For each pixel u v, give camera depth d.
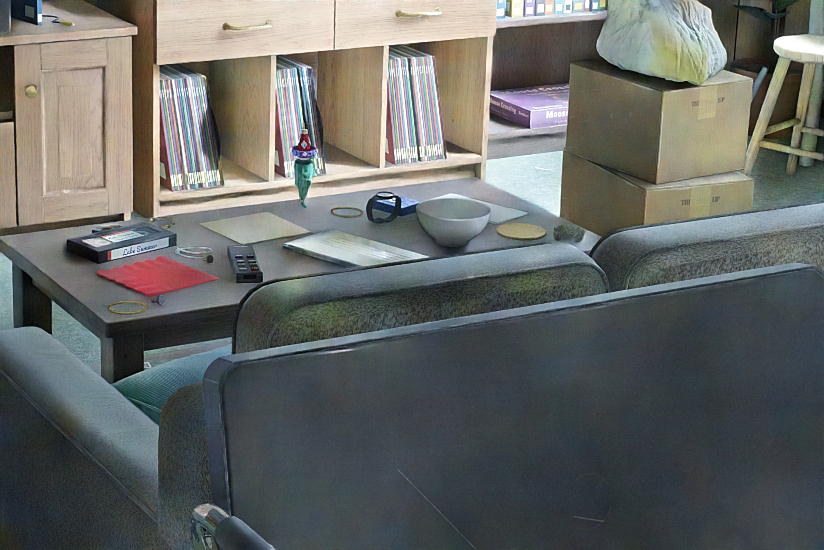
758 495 2.607
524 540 2.432
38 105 5.213
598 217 4.418
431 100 5.928
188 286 3.776
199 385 2.408
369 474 2.316
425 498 2.356
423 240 4.104
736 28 7.040
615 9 4.352
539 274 2.690
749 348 2.577
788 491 2.632
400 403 2.328
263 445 2.245
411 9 5.759
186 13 5.410
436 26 5.818
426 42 6.237
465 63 6.061
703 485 2.560
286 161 5.740
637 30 4.276
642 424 2.503
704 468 2.559
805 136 6.359
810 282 2.617
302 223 4.182
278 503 2.261
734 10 7.010
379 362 2.309
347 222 4.201
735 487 2.587
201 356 3.076
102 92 5.301
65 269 3.849
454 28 5.851
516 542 2.426
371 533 2.325
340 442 2.293
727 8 6.991
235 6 5.477
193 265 3.900
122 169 5.385
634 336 2.484
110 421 2.699
